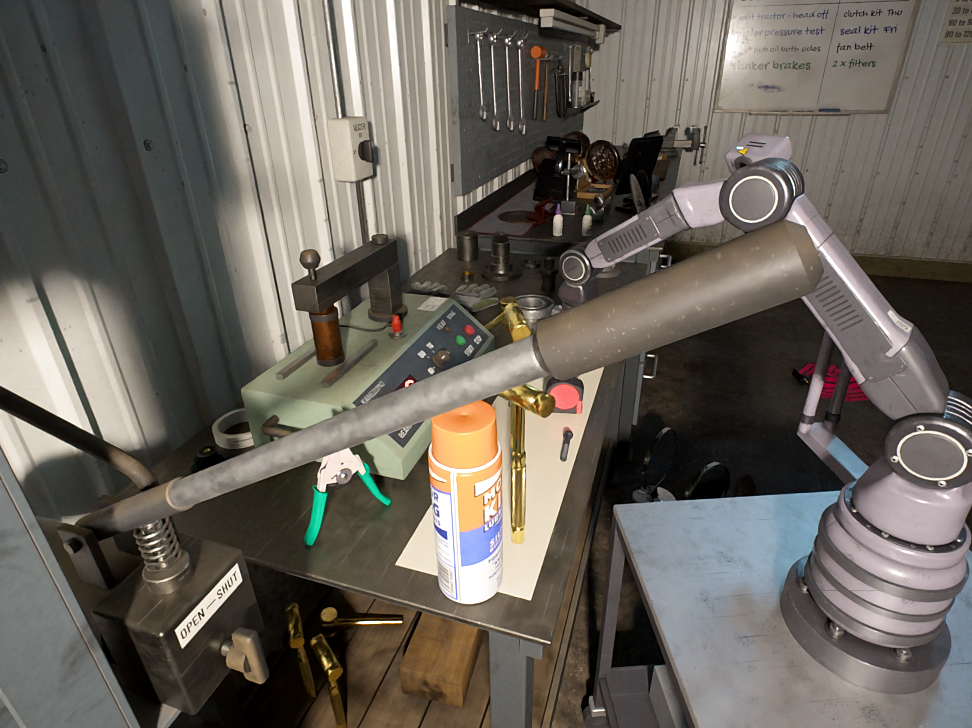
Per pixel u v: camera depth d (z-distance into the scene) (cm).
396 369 96.9
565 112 332.4
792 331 337.0
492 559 66.2
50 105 75.9
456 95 191.4
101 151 83.3
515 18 257.0
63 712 37.8
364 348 99.2
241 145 106.9
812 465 224.9
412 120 174.0
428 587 70.6
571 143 244.5
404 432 88.9
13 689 34.5
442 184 202.7
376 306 112.3
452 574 66.3
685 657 79.5
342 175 134.6
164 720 47.5
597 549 187.6
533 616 66.6
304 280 89.1
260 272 118.1
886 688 74.1
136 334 92.6
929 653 74.7
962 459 62.9
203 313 105.6
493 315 147.5
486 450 59.4
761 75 391.0
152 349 95.9
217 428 98.6
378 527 79.9
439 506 62.6
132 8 85.0
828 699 74.0
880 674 73.4
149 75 89.0
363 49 144.5
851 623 74.7
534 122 288.1
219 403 112.5
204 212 102.8
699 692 75.1
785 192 65.3
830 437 92.9
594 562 182.7
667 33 399.8
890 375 65.3
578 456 93.7
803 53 378.4
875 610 72.0
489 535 64.1
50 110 76.0
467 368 28.1
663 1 392.7
